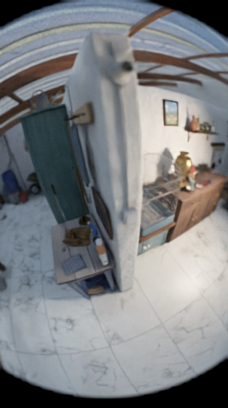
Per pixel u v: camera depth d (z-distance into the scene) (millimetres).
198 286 1077
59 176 1309
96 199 701
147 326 858
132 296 1198
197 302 915
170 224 781
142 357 540
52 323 932
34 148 1067
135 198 524
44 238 2080
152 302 1089
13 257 1733
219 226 1713
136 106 332
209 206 1634
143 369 394
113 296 1229
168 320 856
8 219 2621
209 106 1221
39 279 1438
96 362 534
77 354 616
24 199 3088
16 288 1273
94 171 613
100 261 803
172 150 1409
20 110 1368
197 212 1514
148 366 418
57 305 1142
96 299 1213
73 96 560
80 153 488
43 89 1367
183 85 2506
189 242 1644
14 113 1351
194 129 1201
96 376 357
